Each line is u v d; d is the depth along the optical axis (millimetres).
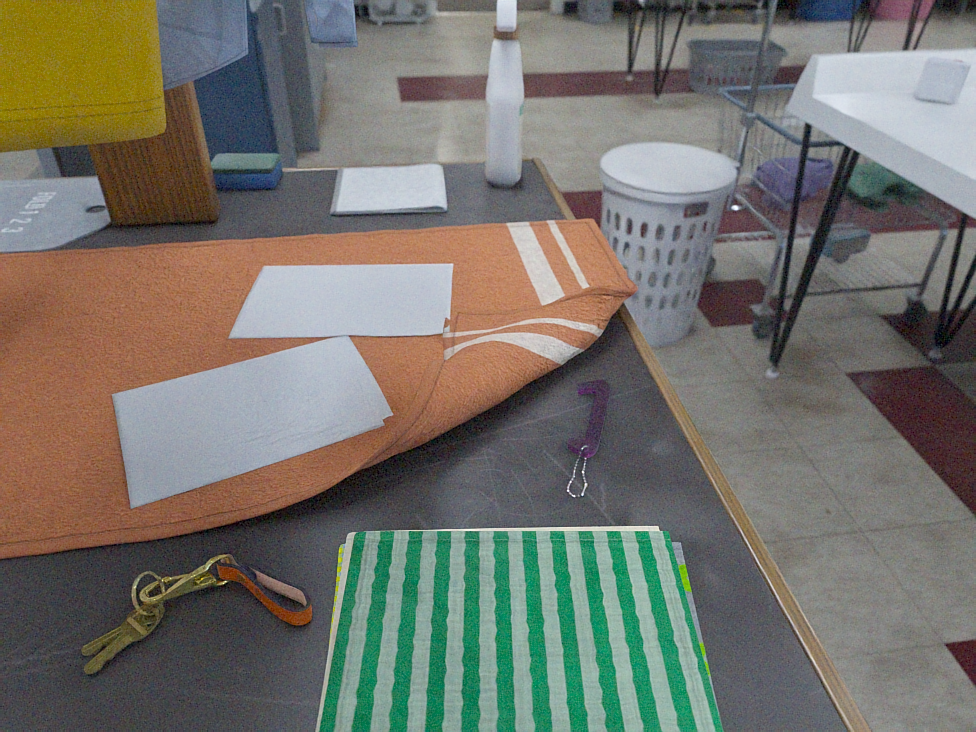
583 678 451
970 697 1421
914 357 2362
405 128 4170
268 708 438
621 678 452
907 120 1632
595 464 613
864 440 2030
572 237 954
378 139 4013
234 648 471
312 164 3696
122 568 521
